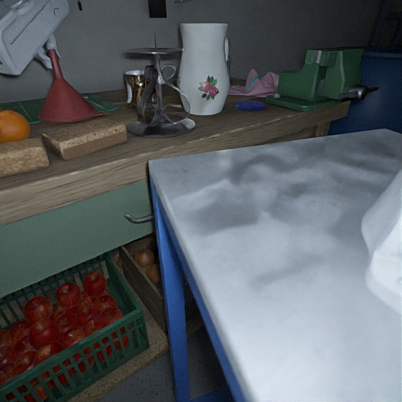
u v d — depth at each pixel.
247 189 0.266
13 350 0.727
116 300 0.929
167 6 0.827
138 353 0.778
